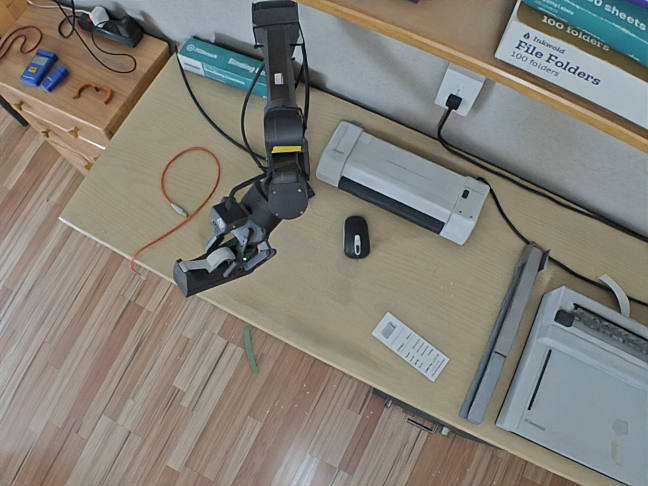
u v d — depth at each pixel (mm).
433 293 996
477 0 535
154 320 1877
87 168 1628
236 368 1822
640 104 447
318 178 1066
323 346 964
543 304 959
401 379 944
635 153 837
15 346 1842
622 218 1035
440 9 529
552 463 890
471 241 1030
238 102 1138
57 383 1799
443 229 999
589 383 889
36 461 1705
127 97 1207
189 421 1761
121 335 1859
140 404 1779
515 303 948
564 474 883
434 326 975
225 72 1102
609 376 892
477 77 855
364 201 1059
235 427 1755
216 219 713
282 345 1848
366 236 1001
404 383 942
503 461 1711
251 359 1814
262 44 847
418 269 1012
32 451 1717
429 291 998
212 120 1124
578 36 436
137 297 1905
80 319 1877
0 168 2091
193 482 1694
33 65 1215
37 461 1705
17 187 2059
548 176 1043
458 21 524
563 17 430
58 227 1999
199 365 1825
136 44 1250
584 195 1036
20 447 1720
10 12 2172
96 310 1889
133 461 1714
